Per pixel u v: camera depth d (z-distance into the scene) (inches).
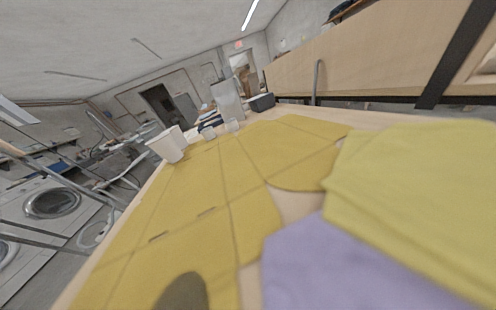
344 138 8.24
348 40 13.58
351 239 3.41
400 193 4.10
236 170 9.47
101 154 100.67
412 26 9.38
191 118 162.89
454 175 3.96
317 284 3.32
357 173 5.35
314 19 91.45
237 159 10.84
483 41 7.30
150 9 59.68
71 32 53.91
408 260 2.77
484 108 39.32
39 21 44.71
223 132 19.99
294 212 5.35
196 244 5.58
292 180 6.74
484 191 3.31
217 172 10.21
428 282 2.62
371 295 2.79
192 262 4.99
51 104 99.86
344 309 2.84
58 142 88.37
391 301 2.63
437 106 47.95
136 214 9.24
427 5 8.43
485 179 3.52
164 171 14.64
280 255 3.91
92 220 70.04
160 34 80.76
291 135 10.99
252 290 3.77
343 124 9.51
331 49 15.66
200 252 5.22
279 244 4.11
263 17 117.95
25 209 52.77
